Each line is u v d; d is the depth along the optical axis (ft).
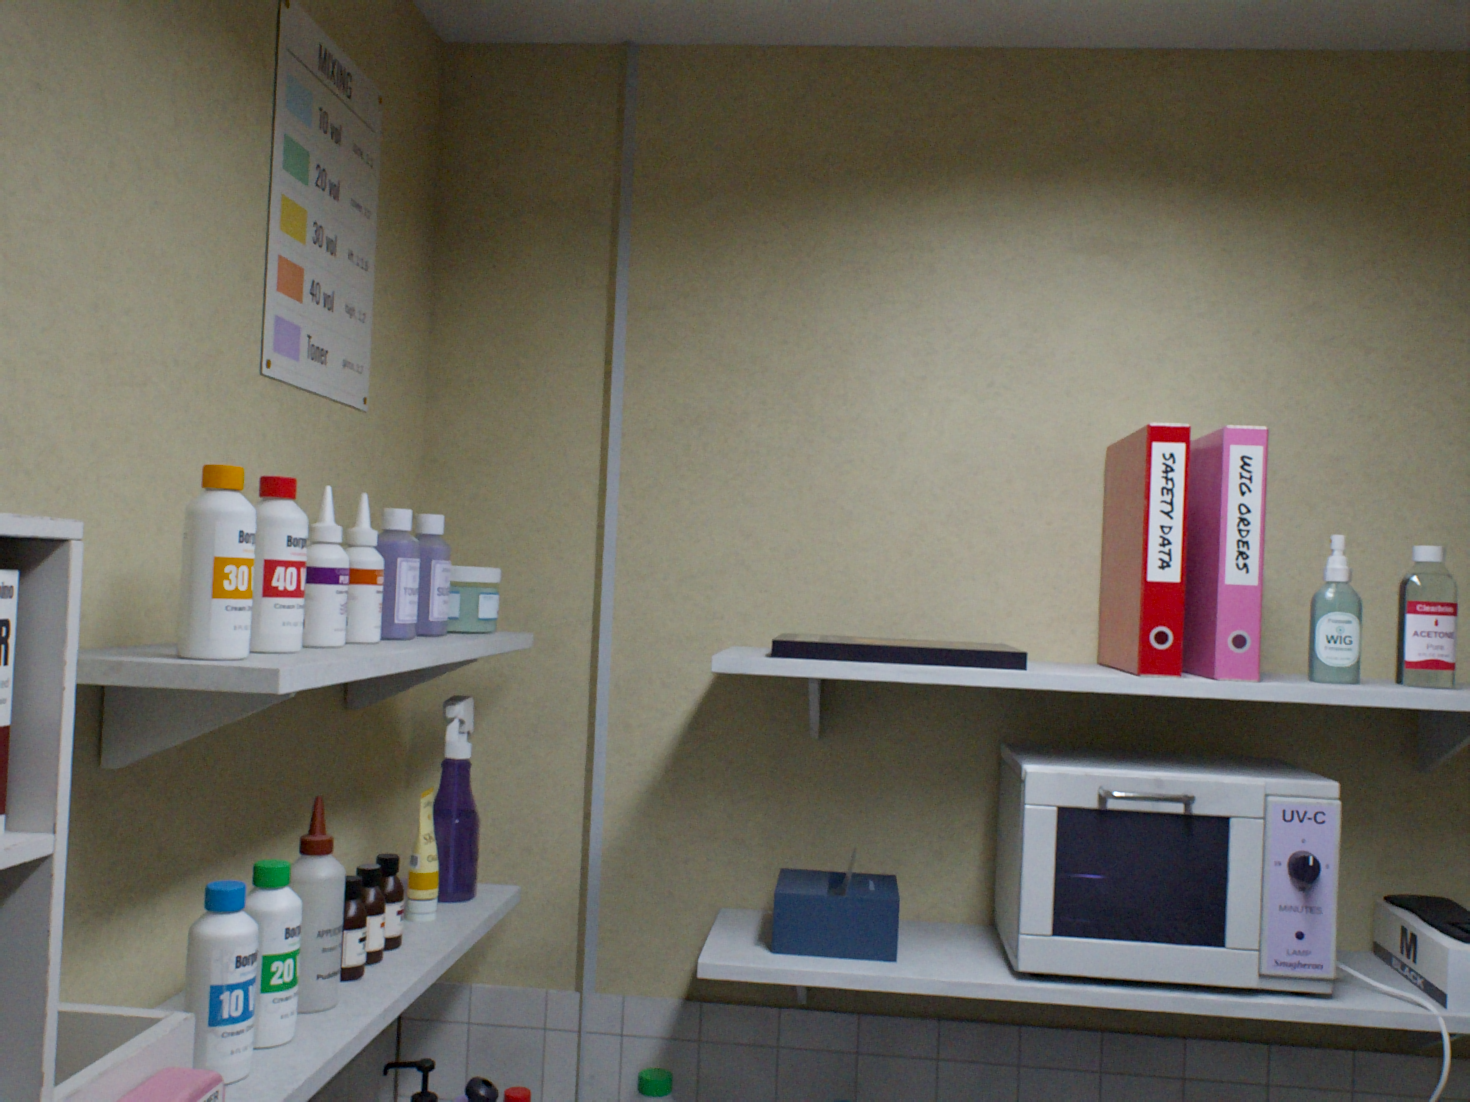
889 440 6.053
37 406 3.306
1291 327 5.904
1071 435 5.980
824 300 6.094
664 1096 5.562
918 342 6.051
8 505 3.210
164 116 3.839
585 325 6.193
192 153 4.007
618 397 6.154
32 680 2.499
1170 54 5.979
